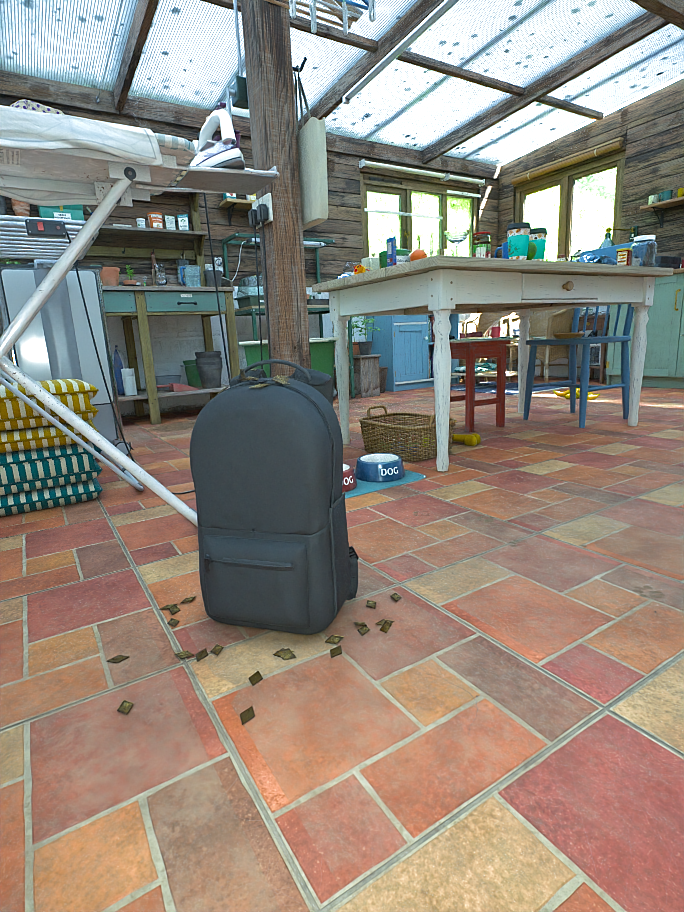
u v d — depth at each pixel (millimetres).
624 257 2274
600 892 465
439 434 1880
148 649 874
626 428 2532
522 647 828
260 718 700
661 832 516
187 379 3933
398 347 4666
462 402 3776
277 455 833
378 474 1797
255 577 850
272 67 1628
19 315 980
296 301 1804
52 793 597
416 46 3291
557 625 884
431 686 747
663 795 557
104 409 2374
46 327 2106
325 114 3829
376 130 4424
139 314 3276
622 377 2727
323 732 670
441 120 4341
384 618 933
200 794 586
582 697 711
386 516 1465
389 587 1052
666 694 707
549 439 2368
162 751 651
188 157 1062
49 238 1610
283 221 1730
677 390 3843
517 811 547
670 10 2718
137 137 950
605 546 1191
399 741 650
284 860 508
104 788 601
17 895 487
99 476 2093
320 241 4182
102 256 3648
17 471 1621
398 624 912
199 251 3920
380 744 645
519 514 1426
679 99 4010
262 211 1687
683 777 577
